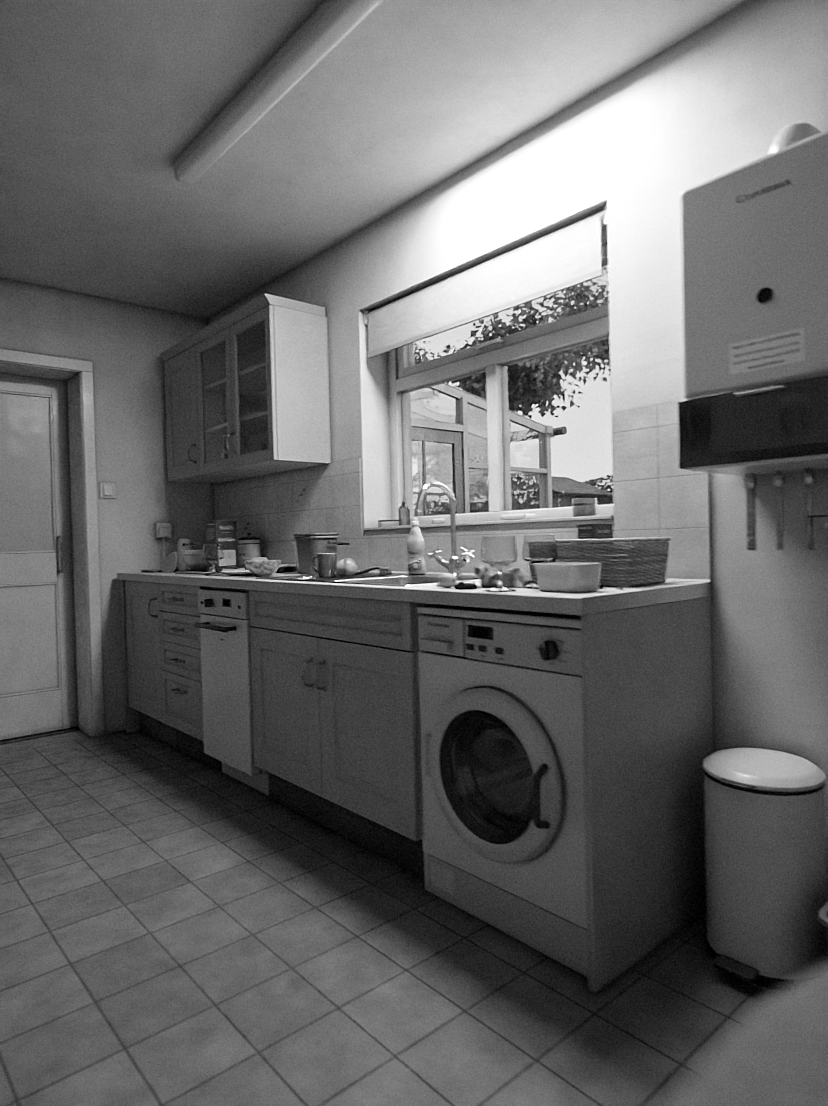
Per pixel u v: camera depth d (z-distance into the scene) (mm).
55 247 3237
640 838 1716
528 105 2262
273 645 2672
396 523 3133
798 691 1797
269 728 2717
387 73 2090
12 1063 1419
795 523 1790
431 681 2025
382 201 2876
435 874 2041
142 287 3761
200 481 4133
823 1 1706
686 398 1691
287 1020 1526
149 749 3599
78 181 2661
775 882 1588
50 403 3995
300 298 3524
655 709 1764
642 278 2094
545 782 1665
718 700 1957
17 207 2850
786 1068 242
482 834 1844
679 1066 1367
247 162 2558
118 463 3969
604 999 1570
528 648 1741
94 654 3867
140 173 2615
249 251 3334
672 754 1818
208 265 3488
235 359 3411
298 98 2197
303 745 2533
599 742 1604
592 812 1585
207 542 3417
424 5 1828
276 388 3165
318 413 3312
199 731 3215
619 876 1656
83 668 3952
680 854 1844
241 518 4055
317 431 3308
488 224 2553
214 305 4071
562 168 2300
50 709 3987
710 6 1856
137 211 2910
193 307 4096
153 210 2904
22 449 3912
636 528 2124
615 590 1741
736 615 1912
